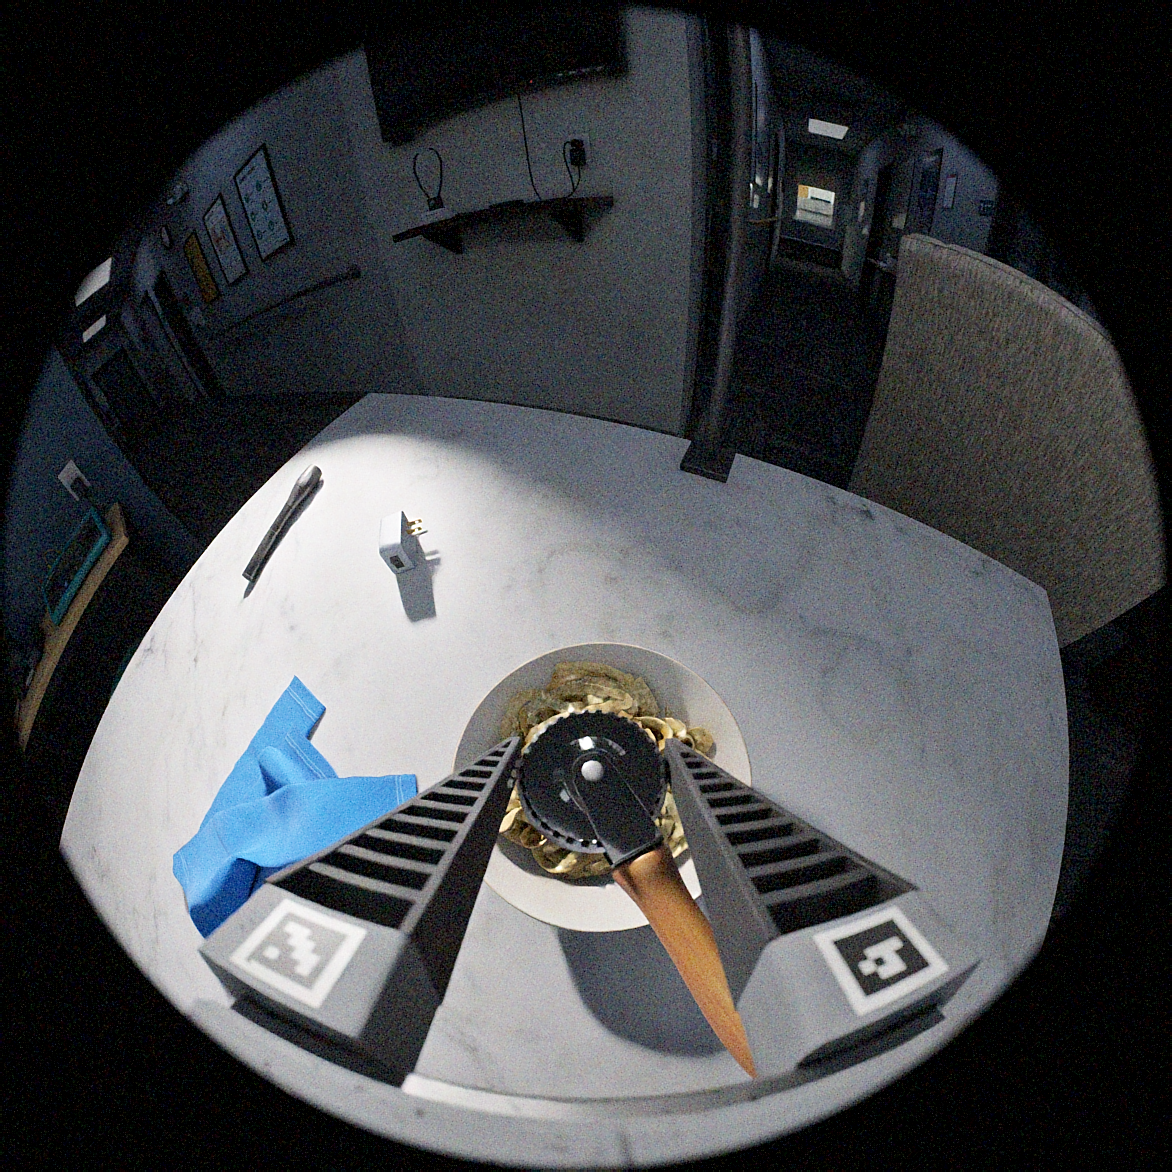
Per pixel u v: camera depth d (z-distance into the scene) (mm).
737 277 264
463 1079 124
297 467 571
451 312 1424
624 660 279
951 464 525
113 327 2820
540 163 770
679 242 880
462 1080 123
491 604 370
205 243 1249
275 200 970
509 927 210
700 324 1264
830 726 274
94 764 248
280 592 405
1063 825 142
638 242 929
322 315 1667
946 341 377
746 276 2149
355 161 806
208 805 250
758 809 86
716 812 87
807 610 337
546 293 1211
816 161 3607
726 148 1050
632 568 381
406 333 1610
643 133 602
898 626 315
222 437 2549
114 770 251
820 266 5182
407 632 359
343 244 1213
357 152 765
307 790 249
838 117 1666
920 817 212
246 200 949
